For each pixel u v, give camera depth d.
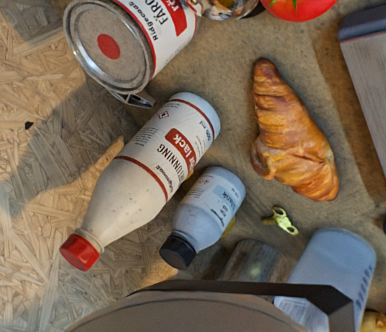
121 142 0.540
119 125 0.540
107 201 0.374
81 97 0.506
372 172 0.399
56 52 0.488
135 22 0.323
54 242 0.470
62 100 0.489
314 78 0.364
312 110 0.388
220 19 0.327
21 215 0.447
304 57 0.356
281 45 0.360
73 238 0.361
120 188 0.377
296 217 0.504
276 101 0.362
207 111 0.443
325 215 0.474
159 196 0.392
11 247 0.438
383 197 0.412
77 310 0.482
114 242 0.522
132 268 0.537
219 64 0.410
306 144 0.370
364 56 0.282
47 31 0.483
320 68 0.355
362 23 0.280
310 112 0.390
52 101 0.481
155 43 0.337
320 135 0.374
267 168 0.389
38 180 0.463
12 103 0.450
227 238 0.622
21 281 0.442
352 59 0.288
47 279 0.461
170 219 0.585
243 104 0.428
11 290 0.435
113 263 0.519
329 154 0.388
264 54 0.375
